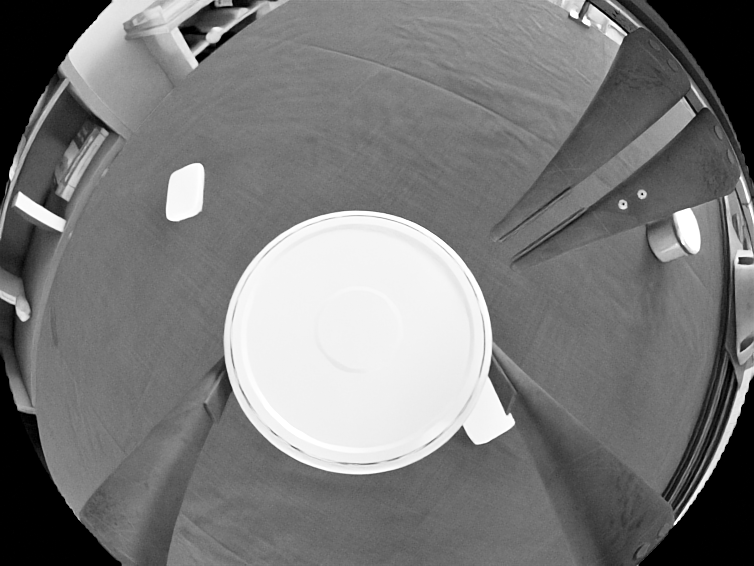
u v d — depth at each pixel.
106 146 0.417
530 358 0.247
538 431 0.057
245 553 0.200
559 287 0.262
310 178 0.291
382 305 0.085
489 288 0.263
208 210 0.286
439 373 0.079
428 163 0.293
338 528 0.213
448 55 0.338
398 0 0.385
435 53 0.339
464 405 0.075
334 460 0.067
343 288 0.087
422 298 0.088
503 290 0.262
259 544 0.205
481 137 0.302
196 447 0.058
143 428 0.232
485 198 0.284
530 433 0.060
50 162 0.366
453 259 0.092
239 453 0.230
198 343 0.254
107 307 0.263
